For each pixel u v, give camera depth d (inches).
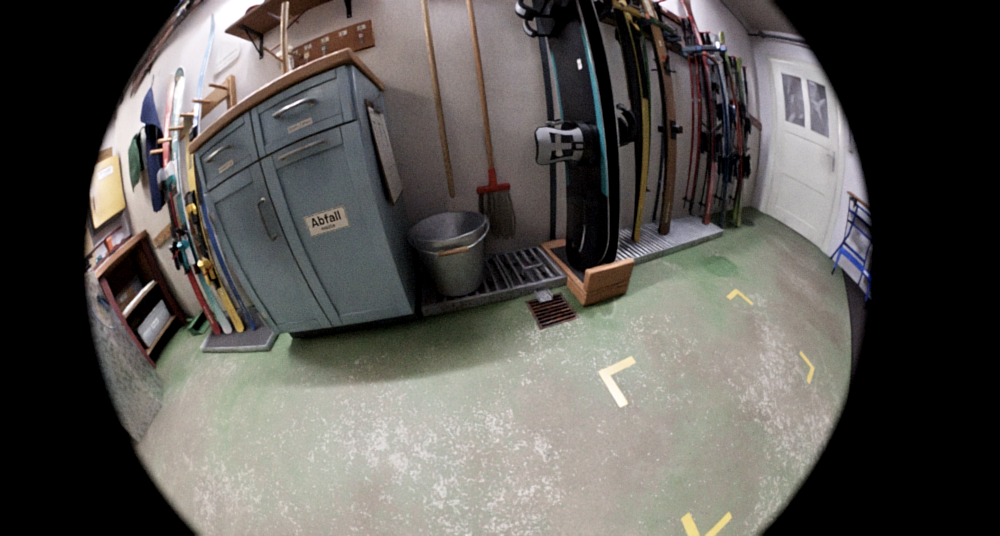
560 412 18.15
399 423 18.66
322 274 23.30
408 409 20.08
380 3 18.73
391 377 23.65
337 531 7.78
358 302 26.07
